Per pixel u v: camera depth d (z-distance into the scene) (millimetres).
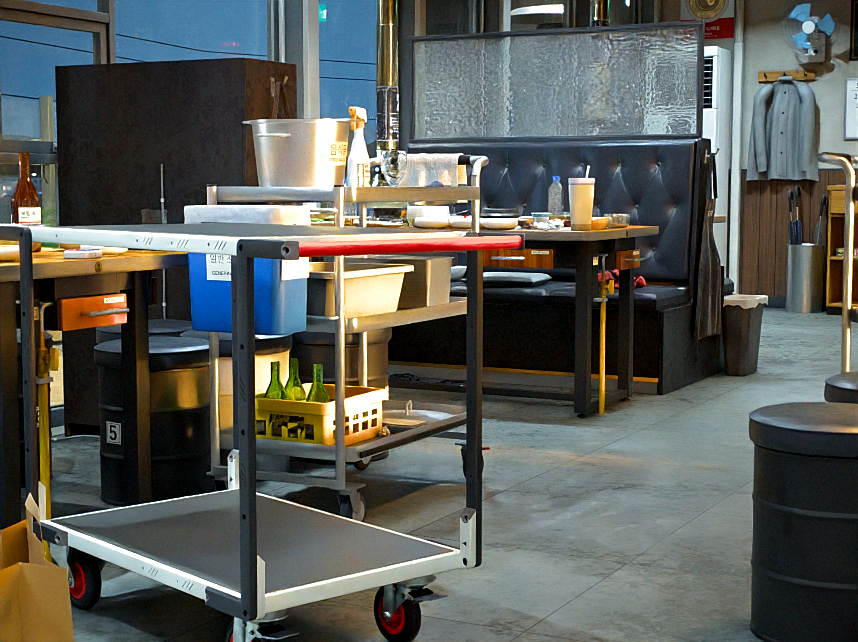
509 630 2911
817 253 10016
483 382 6530
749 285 10532
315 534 2895
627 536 3685
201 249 2485
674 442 5021
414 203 4503
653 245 6579
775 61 10310
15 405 3253
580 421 5462
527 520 3858
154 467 3998
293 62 6528
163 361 3964
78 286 3377
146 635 2881
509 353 6443
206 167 4754
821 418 2772
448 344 6583
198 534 2896
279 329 3512
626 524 3814
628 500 4103
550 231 5382
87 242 2791
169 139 4815
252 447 2390
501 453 4814
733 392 6224
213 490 4162
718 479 4396
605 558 3469
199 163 4766
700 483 4337
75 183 5019
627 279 5905
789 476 2765
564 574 3327
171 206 4835
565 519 3870
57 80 5017
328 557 2717
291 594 2503
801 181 10295
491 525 3801
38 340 3318
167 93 4802
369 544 2814
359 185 4331
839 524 2724
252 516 2401
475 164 4285
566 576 3310
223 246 2433
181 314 4854
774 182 10385
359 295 3812
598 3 7693
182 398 4011
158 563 2682
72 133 5006
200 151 4760
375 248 2378
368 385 4636
